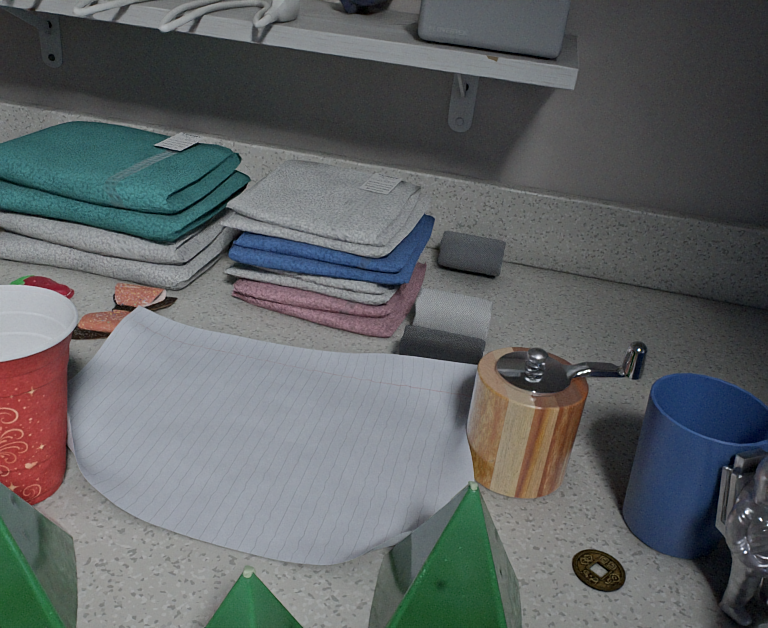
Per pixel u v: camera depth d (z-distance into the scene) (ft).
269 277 2.152
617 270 2.565
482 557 1.167
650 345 2.227
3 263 2.274
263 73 2.619
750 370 2.157
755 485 1.269
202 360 1.922
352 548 1.413
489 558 1.167
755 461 1.311
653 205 2.523
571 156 2.511
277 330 2.091
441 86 2.504
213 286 2.278
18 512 1.193
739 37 2.247
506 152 2.554
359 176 2.415
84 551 1.357
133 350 1.910
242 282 2.195
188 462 1.584
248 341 2.013
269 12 1.901
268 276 2.152
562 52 2.023
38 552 1.199
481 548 1.166
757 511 1.263
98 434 1.634
